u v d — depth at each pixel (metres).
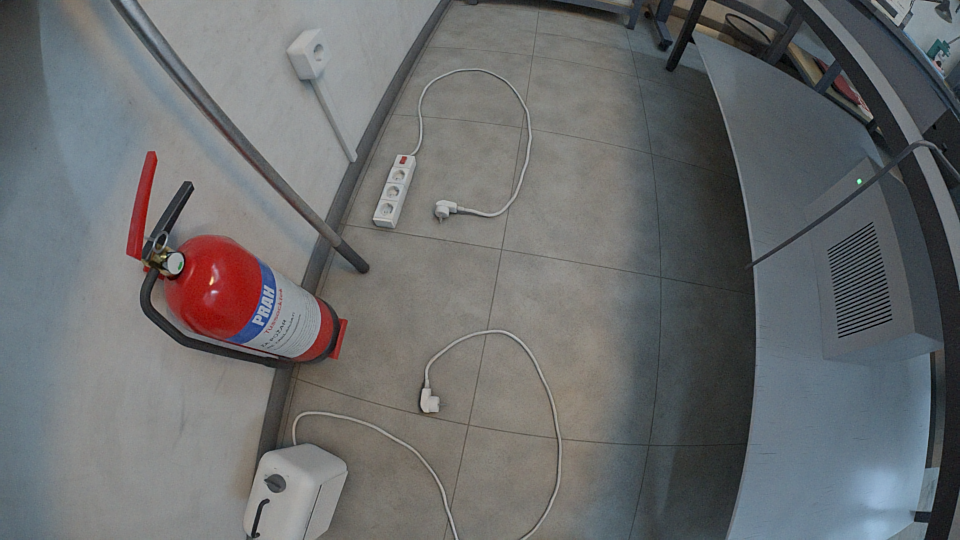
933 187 0.132
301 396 0.746
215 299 0.337
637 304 0.814
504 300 0.831
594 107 1.084
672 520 0.590
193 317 0.326
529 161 0.990
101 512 0.190
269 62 0.495
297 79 0.594
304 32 0.550
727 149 1.019
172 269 0.288
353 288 0.853
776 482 0.414
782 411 0.473
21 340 0.134
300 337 0.535
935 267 0.135
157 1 0.223
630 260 0.860
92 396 0.233
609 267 0.855
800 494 0.388
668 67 1.180
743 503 0.411
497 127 1.047
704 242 0.875
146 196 0.249
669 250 0.868
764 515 0.389
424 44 1.261
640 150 1.007
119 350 0.290
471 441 0.705
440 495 0.656
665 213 0.914
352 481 0.667
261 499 0.459
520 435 0.706
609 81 1.146
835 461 0.397
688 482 0.626
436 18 1.313
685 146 1.018
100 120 0.216
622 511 0.616
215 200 0.463
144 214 0.251
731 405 0.691
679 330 0.781
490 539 0.609
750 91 0.842
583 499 0.637
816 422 0.447
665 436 0.681
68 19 0.113
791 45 1.129
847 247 0.475
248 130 0.501
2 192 0.102
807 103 0.855
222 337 0.379
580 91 1.118
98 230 0.249
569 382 0.749
